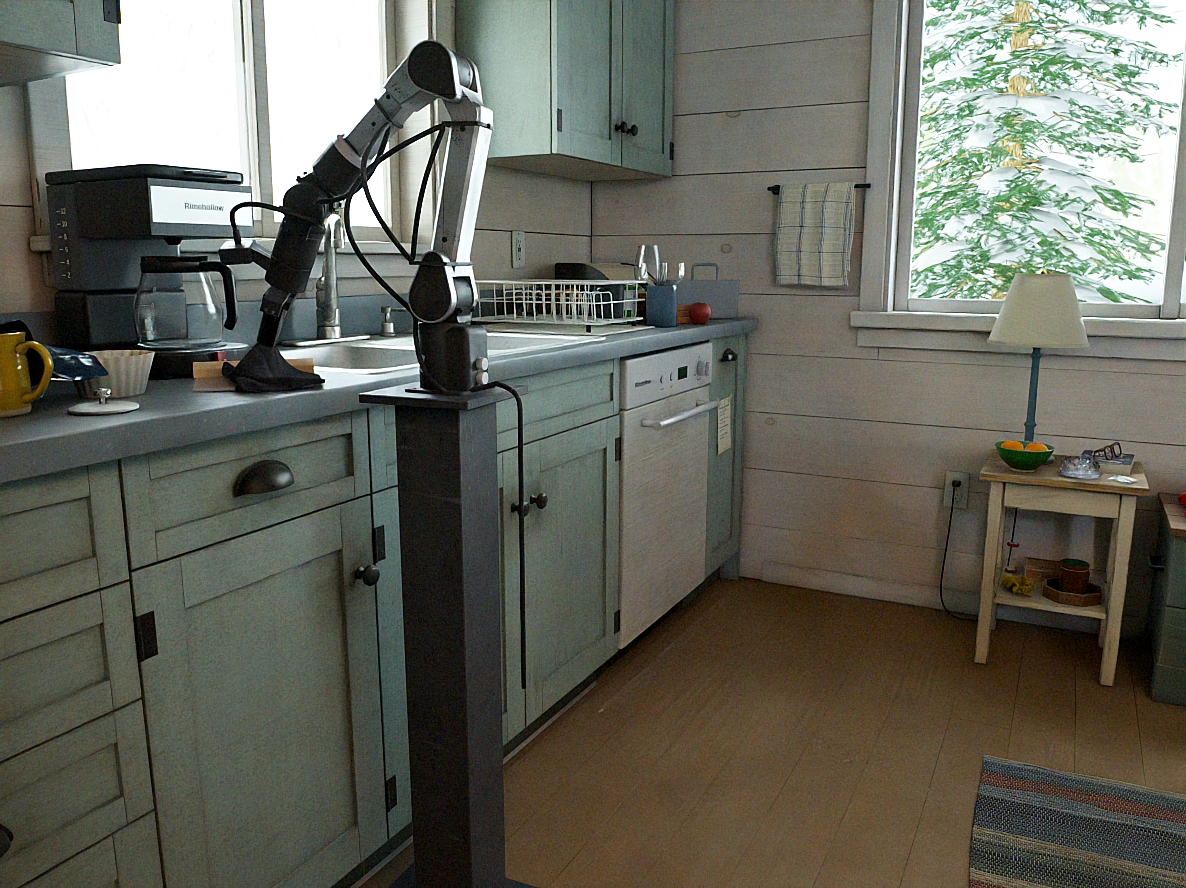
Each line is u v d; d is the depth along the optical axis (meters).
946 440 2.857
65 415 1.084
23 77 1.388
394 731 1.574
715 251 3.108
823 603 3.004
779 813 1.847
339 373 1.499
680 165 3.117
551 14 2.373
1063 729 2.172
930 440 2.880
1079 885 1.605
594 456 2.174
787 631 2.775
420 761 1.307
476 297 1.250
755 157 2.993
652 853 1.721
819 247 2.858
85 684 1.058
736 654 2.612
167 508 1.140
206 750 1.225
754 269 3.055
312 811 1.419
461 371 1.193
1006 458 2.430
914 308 2.931
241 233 1.509
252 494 1.261
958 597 2.909
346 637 1.448
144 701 1.125
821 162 2.897
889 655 2.600
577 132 2.514
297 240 1.237
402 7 2.437
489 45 2.471
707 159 3.069
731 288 2.938
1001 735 2.148
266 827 1.335
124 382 1.225
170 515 1.145
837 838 1.763
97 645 1.069
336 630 1.435
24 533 0.979
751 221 3.034
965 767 2.011
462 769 1.279
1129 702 2.302
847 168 2.883
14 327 1.104
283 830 1.366
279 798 1.354
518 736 2.085
